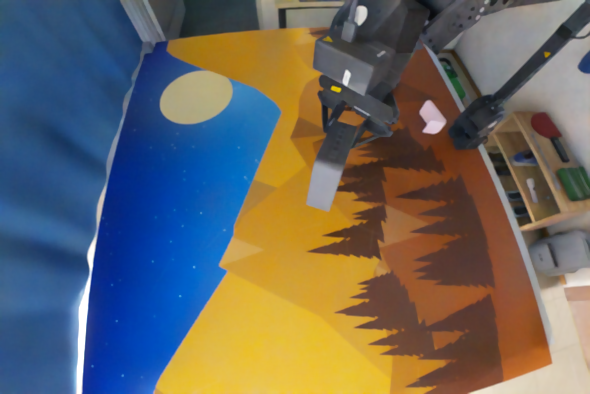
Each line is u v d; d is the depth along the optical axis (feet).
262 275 2.031
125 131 2.621
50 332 1.508
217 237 2.155
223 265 2.058
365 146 2.558
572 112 4.125
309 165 2.457
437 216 2.255
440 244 2.147
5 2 1.255
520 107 5.420
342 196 2.326
